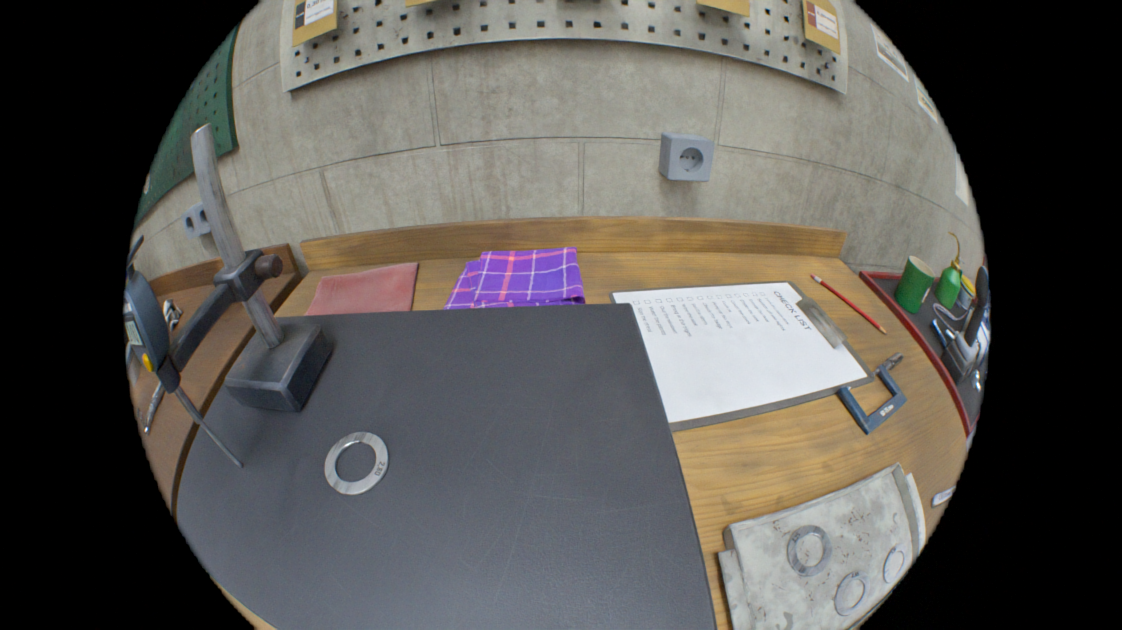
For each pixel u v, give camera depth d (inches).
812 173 20.40
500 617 5.10
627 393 9.54
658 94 17.78
